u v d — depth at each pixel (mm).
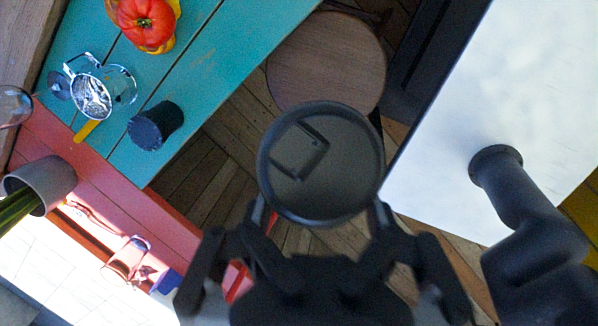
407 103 1365
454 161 722
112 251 1049
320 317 98
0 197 944
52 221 960
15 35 606
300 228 2018
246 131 1780
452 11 1055
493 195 608
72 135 793
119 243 1012
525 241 478
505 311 433
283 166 176
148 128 599
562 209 910
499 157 657
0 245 3232
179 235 920
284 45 769
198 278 145
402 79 1314
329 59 768
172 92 664
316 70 790
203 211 1498
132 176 827
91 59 655
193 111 679
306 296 135
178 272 1029
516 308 421
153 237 953
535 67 579
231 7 547
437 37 1110
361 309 130
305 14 530
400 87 1334
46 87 725
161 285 962
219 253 166
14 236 3035
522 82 599
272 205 202
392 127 1594
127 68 653
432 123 685
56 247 1029
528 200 525
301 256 161
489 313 2209
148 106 695
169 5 500
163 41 518
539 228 468
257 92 1638
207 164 1701
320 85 809
